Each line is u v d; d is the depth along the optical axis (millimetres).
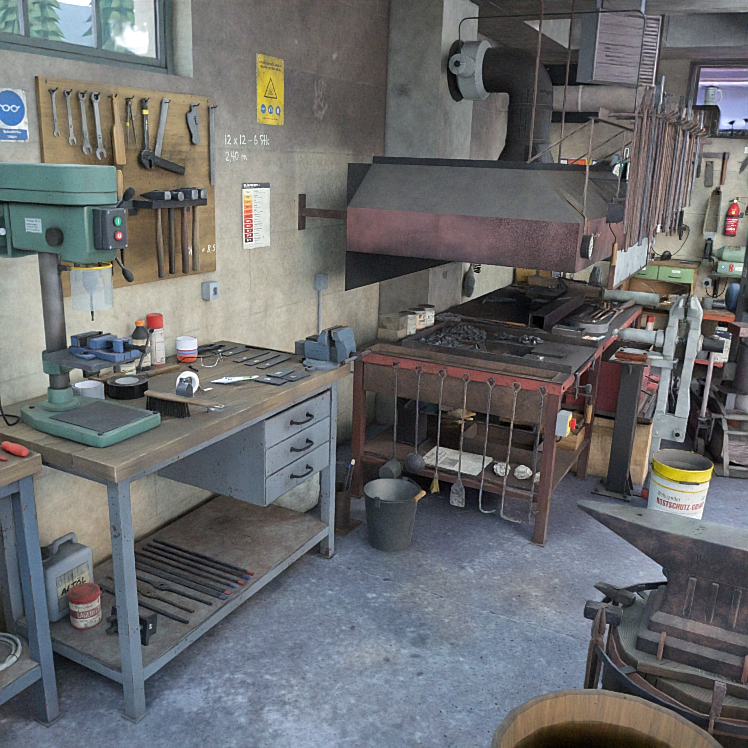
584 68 3953
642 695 1817
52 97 2338
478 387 3387
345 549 3328
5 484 1944
